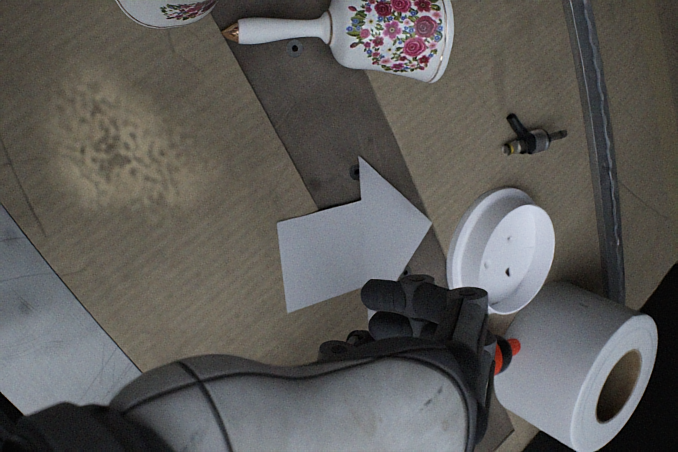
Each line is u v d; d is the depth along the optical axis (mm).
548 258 526
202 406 134
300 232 404
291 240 401
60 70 292
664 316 709
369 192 427
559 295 557
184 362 146
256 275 396
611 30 539
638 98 595
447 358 170
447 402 164
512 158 502
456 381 168
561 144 536
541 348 526
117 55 307
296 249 406
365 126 414
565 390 494
